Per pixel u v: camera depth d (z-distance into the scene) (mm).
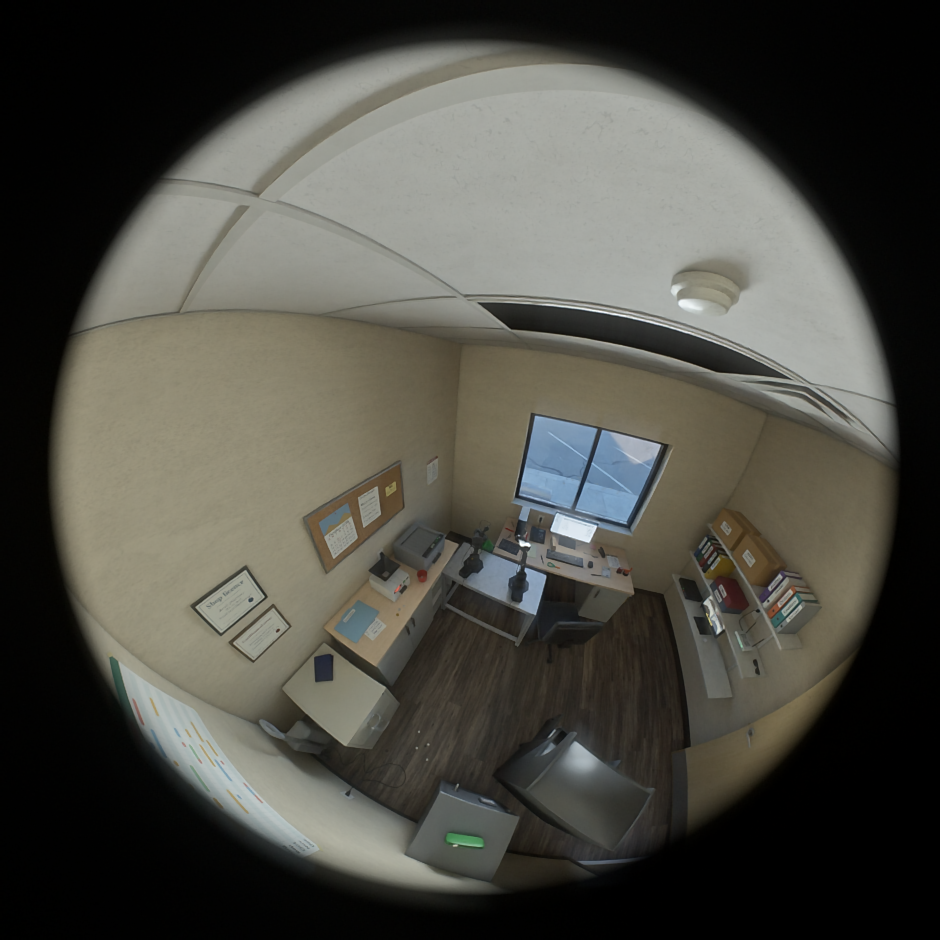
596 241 236
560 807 379
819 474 705
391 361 1456
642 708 1336
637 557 2503
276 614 935
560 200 168
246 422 714
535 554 2397
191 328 404
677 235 155
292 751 675
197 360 465
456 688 1639
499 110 61
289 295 520
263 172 78
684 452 1884
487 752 1139
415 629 1755
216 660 558
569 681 1709
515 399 2372
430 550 1912
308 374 934
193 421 507
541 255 319
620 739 1115
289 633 1028
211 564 616
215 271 232
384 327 1297
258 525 837
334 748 878
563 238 251
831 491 573
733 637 983
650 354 997
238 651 680
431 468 2429
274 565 935
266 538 883
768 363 363
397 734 1197
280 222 176
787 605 623
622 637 2106
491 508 3053
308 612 1176
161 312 273
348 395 1205
